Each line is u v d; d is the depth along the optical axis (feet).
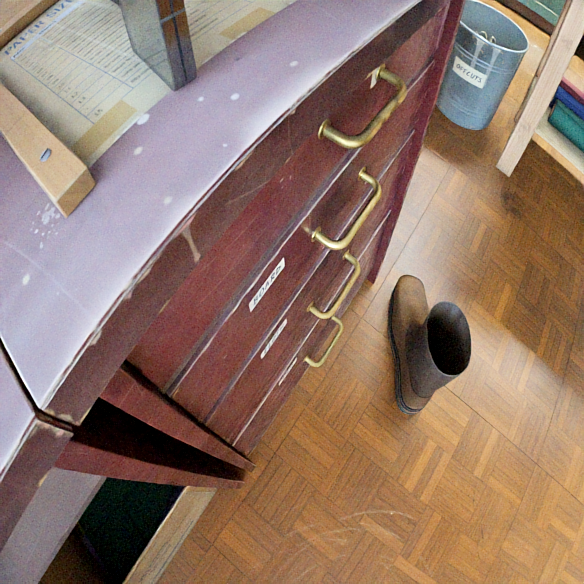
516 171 3.904
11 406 0.364
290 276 1.295
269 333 1.437
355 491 2.676
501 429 2.827
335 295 2.229
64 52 0.640
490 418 2.865
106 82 0.577
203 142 0.509
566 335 3.139
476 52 3.216
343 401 2.932
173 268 0.491
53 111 0.557
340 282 2.157
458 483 2.677
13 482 0.356
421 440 2.814
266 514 2.608
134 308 0.454
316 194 1.159
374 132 0.900
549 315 3.218
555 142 3.123
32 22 0.743
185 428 0.980
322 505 2.638
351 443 2.812
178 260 0.492
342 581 2.420
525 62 4.942
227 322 1.016
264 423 2.370
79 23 0.692
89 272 0.432
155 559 1.984
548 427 2.813
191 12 0.663
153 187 0.480
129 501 2.436
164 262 0.466
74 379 0.403
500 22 3.465
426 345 2.185
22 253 0.444
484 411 2.889
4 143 0.538
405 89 0.966
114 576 2.214
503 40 3.581
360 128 1.131
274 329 1.458
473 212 3.635
